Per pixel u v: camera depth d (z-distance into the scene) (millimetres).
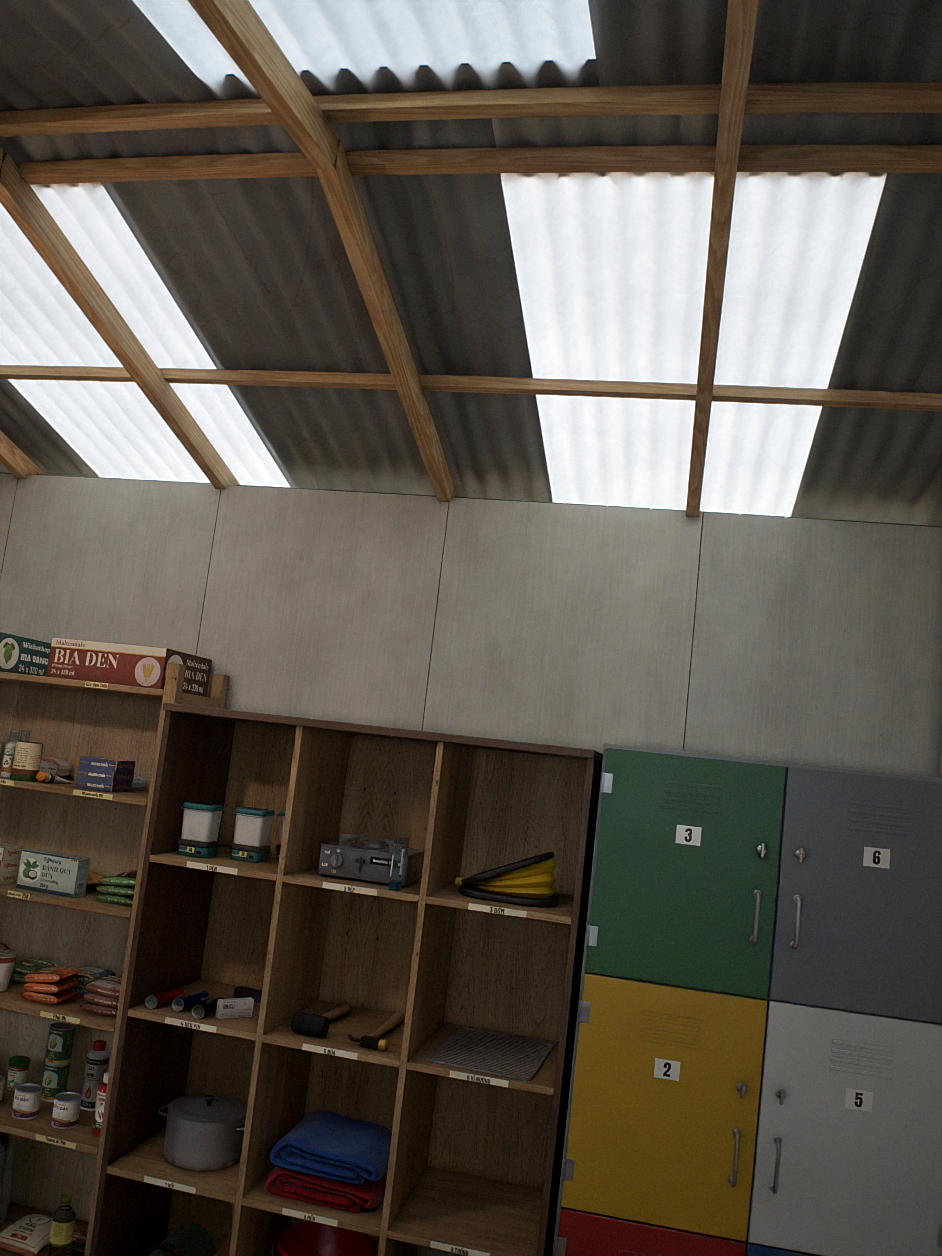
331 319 2643
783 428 2795
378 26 1681
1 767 3443
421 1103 2801
